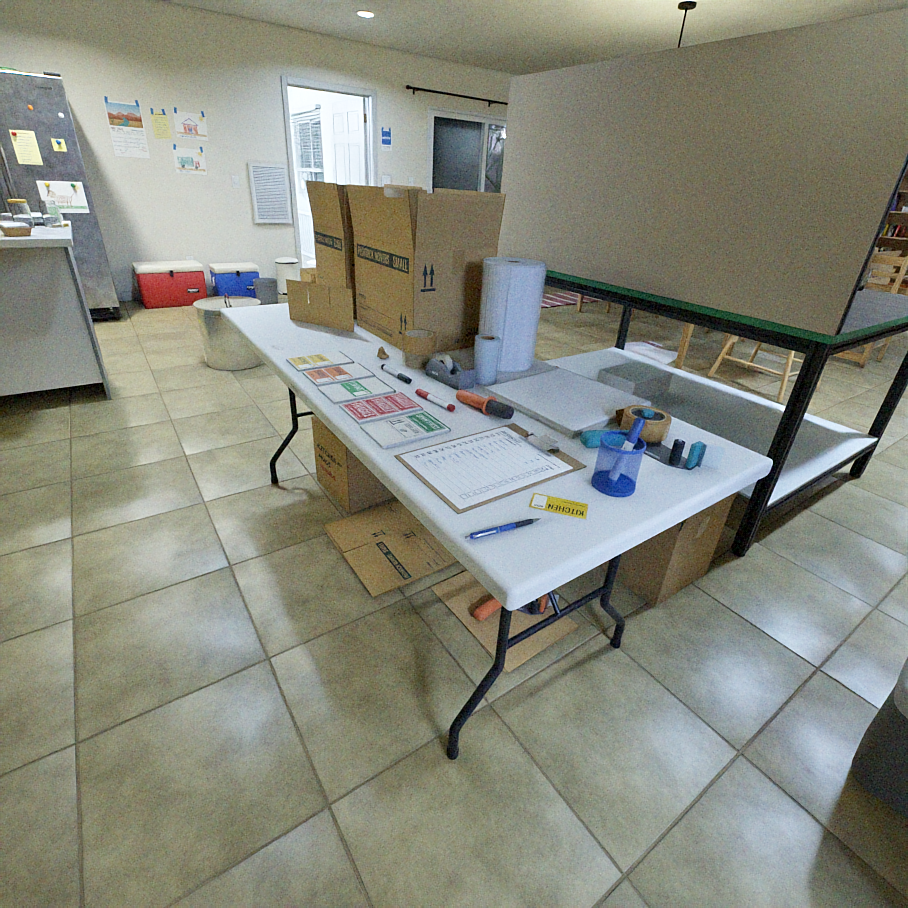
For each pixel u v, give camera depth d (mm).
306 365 1436
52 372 2691
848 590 1801
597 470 930
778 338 1659
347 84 5352
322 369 1416
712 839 1077
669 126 1771
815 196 1467
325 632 1516
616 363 3265
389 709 1305
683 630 1596
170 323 4366
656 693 1389
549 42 4880
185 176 4870
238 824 1054
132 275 4948
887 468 2658
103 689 1308
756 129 1553
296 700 1313
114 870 971
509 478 951
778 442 1728
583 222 2168
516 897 970
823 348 1550
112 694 1297
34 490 2073
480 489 912
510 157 2436
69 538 1826
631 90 1857
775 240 1579
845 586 1819
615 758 1223
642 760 1222
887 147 1314
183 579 1675
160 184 4784
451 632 1541
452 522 826
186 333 4132
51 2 3920
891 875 1032
